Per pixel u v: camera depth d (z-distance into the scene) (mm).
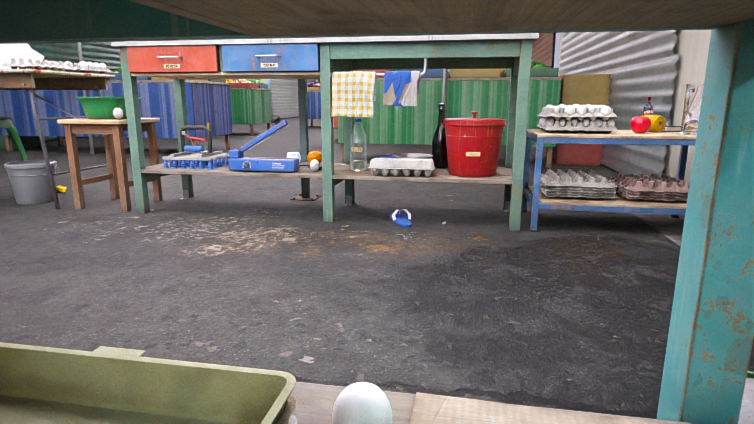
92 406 368
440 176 2235
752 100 353
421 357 1099
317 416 412
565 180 2205
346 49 2135
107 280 1563
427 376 1023
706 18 327
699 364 399
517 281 1562
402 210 2566
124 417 355
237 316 1305
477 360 1087
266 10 302
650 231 2164
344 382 1001
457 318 1296
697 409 407
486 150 2171
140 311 1334
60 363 377
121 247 1912
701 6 286
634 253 1851
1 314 1314
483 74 4150
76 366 374
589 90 4189
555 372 1039
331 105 2207
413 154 2487
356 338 1186
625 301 1408
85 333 1208
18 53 2587
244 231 2149
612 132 2190
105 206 2646
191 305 1374
